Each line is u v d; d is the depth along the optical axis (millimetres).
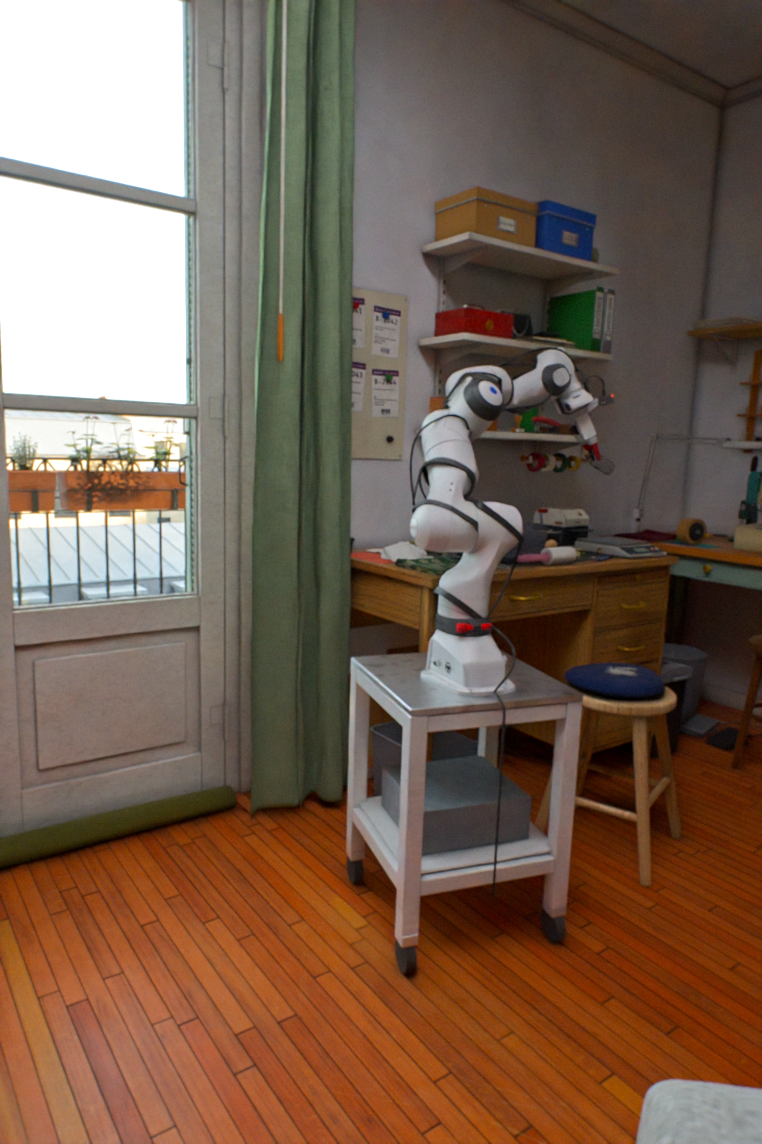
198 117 2031
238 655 2339
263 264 1999
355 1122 1246
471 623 1652
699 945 1728
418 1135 1226
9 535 1937
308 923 1760
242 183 2108
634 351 3167
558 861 1679
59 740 2077
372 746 2378
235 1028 1437
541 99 2681
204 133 2046
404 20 2328
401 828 1559
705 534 2930
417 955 1662
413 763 1517
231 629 2312
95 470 2038
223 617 2294
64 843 1997
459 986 1570
